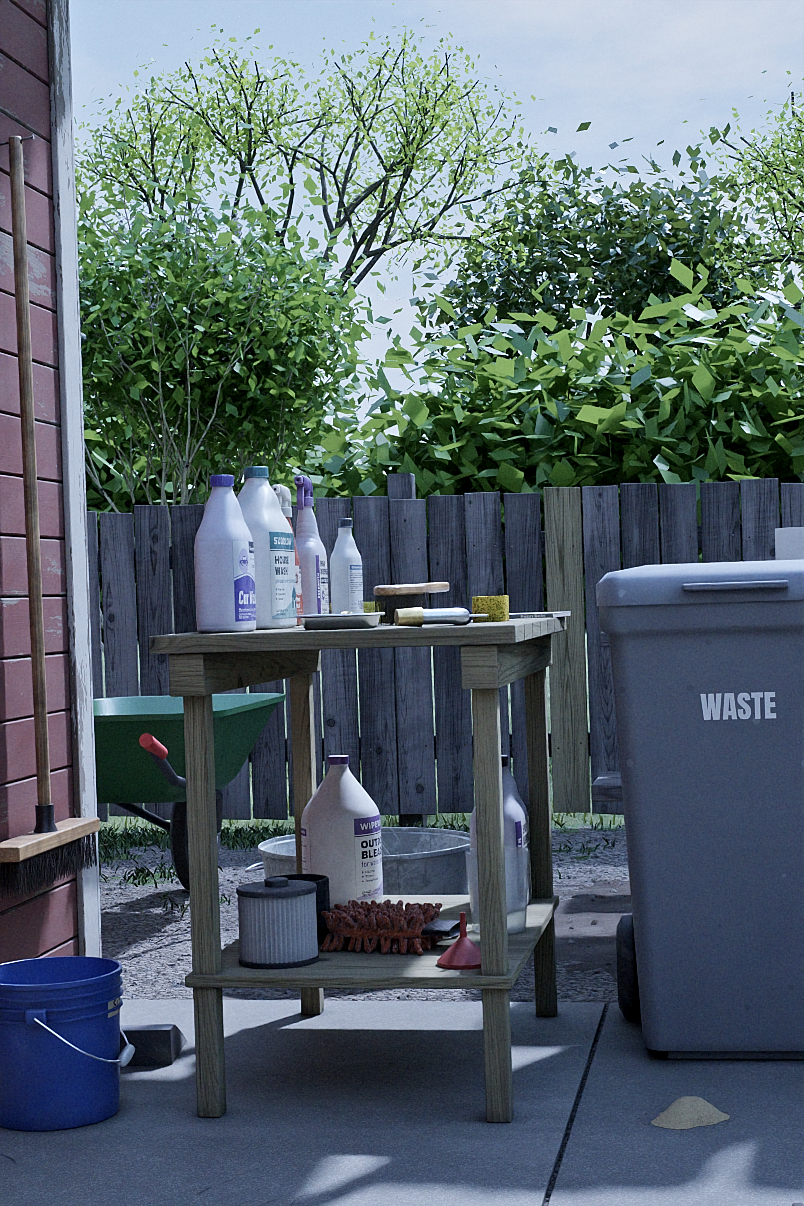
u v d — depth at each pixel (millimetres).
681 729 3259
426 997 3965
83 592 4157
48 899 3930
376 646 2954
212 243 8967
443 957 3056
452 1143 2869
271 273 9460
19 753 3800
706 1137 2855
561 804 6684
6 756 3733
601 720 6654
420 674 6773
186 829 5348
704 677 3246
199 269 9043
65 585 4093
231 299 9153
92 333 9809
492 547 6725
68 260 4135
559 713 6684
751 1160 2734
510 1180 2680
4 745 3725
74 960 3229
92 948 4137
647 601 3230
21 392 3782
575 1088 3161
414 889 4196
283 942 3093
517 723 6710
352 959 3142
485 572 6730
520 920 3458
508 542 6712
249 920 3102
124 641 6981
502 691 6721
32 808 3860
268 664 3425
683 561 6598
